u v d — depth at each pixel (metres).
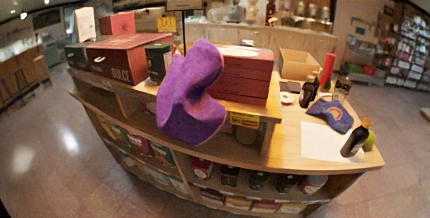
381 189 0.656
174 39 3.336
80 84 0.560
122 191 0.709
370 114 1.659
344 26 2.667
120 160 0.848
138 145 0.601
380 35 2.450
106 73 0.393
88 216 0.392
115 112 0.472
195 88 0.313
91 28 0.515
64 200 0.366
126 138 0.634
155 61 0.353
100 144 1.035
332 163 0.329
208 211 0.731
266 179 0.500
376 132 1.313
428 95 2.019
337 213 0.623
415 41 1.917
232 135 0.444
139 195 0.730
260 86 0.308
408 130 1.181
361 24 2.527
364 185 0.762
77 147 0.885
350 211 0.600
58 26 2.836
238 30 2.674
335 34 2.794
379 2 2.173
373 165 0.284
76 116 1.260
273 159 0.362
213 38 2.838
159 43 0.382
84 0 3.714
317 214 0.660
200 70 0.290
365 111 1.737
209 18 3.255
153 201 0.720
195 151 0.378
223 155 0.373
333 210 0.655
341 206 0.664
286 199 0.491
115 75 0.381
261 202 0.600
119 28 0.679
